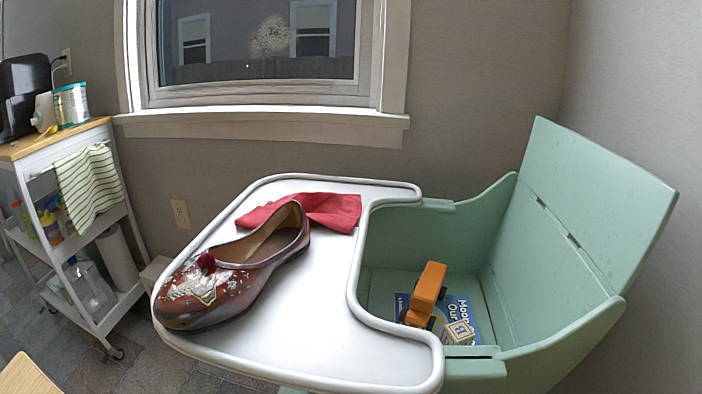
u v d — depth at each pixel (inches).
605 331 7.89
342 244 16.00
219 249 12.88
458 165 26.71
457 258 23.09
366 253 24.12
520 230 17.54
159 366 31.19
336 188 22.76
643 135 11.76
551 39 20.00
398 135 25.94
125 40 25.07
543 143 15.95
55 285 30.42
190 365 32.73
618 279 7.87
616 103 14.30
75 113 23.34
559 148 14.01
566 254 11.94
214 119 26.37
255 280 11.10
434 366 8.66
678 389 5.33
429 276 18.68
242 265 10.94
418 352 9.59
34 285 28.75
